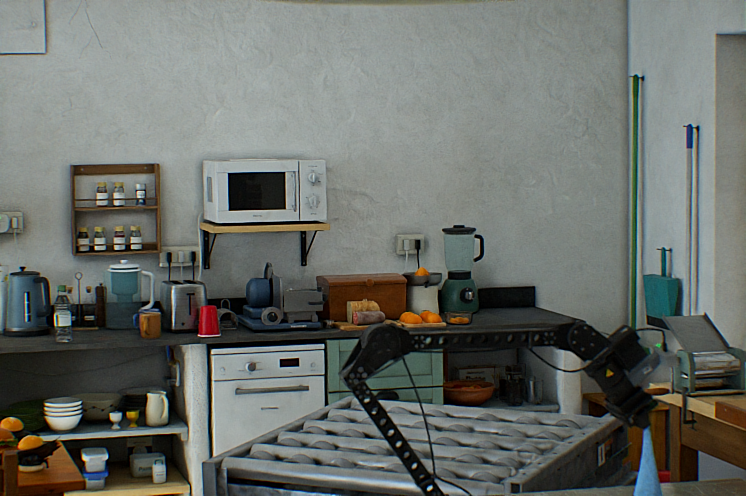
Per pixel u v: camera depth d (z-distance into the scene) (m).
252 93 6.880
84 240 6.678
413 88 7.065
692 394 5.016
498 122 7.176
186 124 6.816
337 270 7.030
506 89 7.175
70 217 6.718
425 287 6.837
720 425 4.944
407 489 4.443
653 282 6.943
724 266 6.582
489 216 7.196
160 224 6.739
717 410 4.797
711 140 6.556
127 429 6.329
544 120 7.232
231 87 6.855
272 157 6.921
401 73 7.046
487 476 4.450
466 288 6.944
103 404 6.413
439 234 7.141
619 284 7.379
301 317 6.500
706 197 6.609
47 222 6.694
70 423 6.251
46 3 6.633
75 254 6.656
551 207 7.268
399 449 3.142
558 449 4.588
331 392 6.461
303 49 6.925
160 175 6.803
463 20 7.102
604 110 7.302
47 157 6.675
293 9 6.903
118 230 6.715
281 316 6.449
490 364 7.186
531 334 3.165
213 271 6.887
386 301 6.786
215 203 6.557
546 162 7.247
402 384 6.515
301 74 6.930
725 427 4.913
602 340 3.173
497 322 6.682
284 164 6.574
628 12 7.293
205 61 6.820
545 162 7.246
